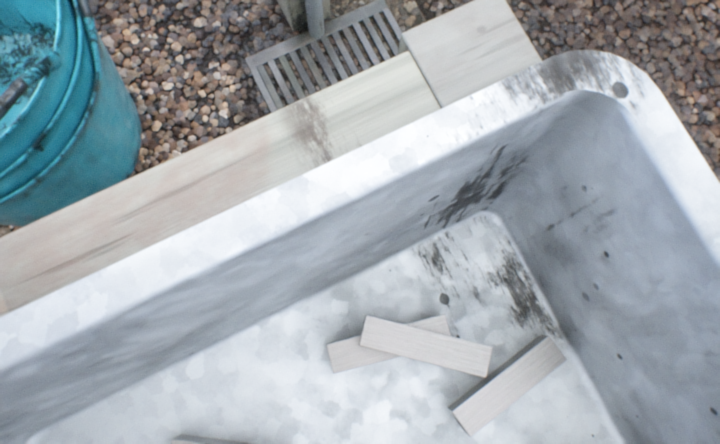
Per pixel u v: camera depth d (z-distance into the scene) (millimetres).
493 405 471
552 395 496
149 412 490
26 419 417
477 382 498
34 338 280
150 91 1219
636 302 377
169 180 335
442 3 1271
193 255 289
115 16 1256
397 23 1256
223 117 1209
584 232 400
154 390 494
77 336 284
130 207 332
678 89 1234
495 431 490
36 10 1047
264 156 339
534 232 475
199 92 1221
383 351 456
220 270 297
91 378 393
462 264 519
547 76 311
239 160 338
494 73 352
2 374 283
